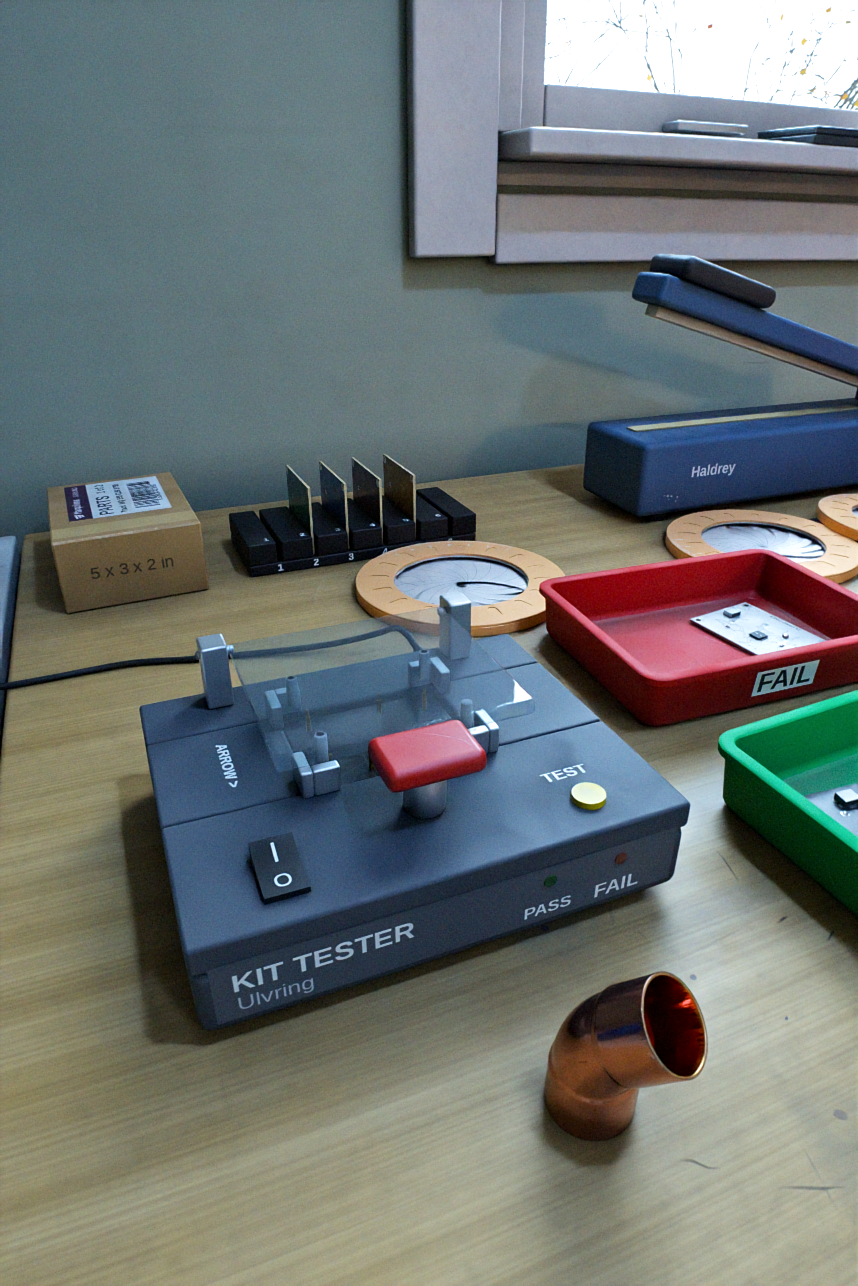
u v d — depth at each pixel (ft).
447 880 0.759
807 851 0.912
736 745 1.016
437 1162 0.648
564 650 1.424
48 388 1.909
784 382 2.731
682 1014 0.645
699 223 2.301
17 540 2.030
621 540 1.901
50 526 1.585
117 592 1.586
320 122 1.880
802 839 0.915
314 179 1.930
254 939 0.700
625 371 2.481
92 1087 0.705
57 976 0.812
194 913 0.717
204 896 0.736
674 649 1.404
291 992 0.744
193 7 1.689
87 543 1.523
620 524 1.999
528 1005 0.782
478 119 1.959
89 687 1.321
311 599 1.619
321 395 2.164
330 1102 0.695
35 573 1.750
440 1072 0.720
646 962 0.826
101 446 2.011
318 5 1.773
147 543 1.570
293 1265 0.580
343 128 1.904
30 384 1.890
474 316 2.228
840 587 1.418
